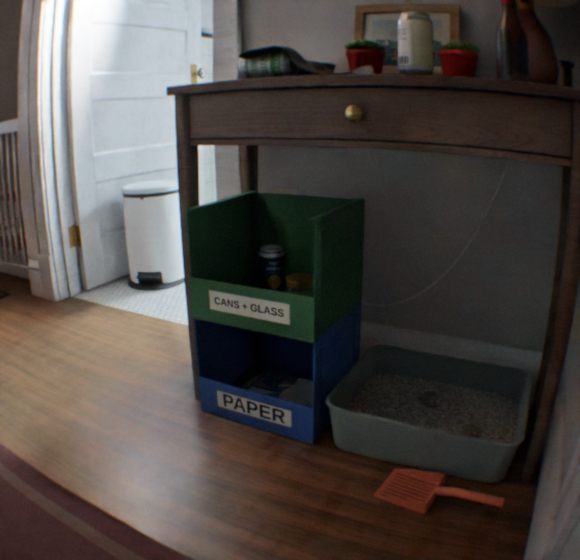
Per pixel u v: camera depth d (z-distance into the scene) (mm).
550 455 842
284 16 1216
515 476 955
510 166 1082
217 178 1439
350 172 1270
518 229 1115
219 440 1128
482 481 948
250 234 1339
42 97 1729
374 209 1270
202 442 1119
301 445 1111
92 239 2068
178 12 2242
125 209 2081
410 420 1109
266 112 972
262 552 801
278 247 1269
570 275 790
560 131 733
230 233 1253
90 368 1445
